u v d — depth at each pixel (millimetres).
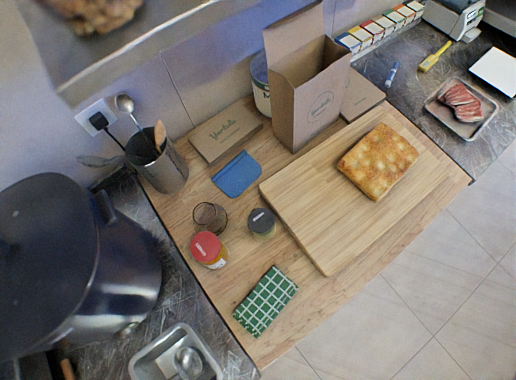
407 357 1290
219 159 827
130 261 544
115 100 612
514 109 850
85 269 418
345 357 1320
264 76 768
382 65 960
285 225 734
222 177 809
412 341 1320
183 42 640
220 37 697
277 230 741
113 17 282
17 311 383
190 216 773
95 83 288
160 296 688
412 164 729
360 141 746
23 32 421
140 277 577
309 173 763
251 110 907
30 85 482
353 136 801
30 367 569
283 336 633
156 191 812
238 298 677
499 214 1552
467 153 793
